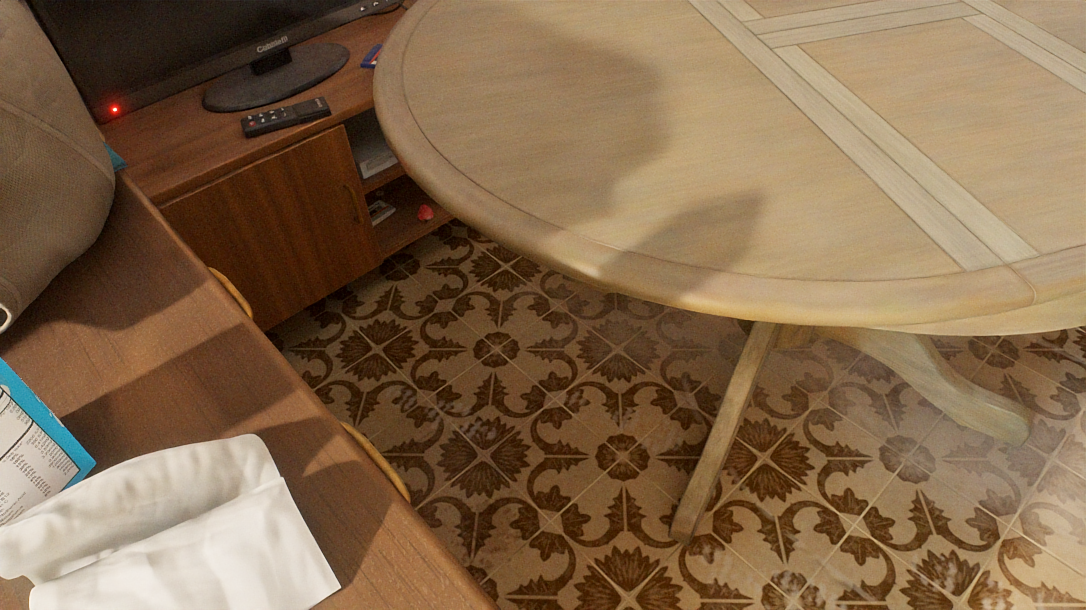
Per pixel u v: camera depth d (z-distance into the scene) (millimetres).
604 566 1228
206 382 385
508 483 1352
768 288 631
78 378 391
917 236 673
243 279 1405
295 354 1610
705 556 1233
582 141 814
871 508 1283
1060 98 840
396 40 1025
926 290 621
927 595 1168
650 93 885
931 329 723
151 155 1286
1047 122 804
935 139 788
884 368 1510
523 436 1427
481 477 1364
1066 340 1543
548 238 693
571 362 1559
